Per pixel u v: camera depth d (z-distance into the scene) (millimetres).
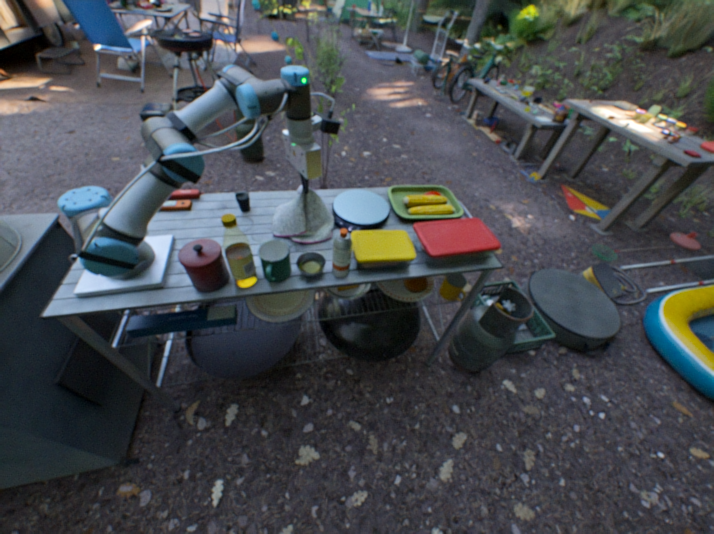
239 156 2804
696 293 1797
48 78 3726
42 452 831
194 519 1008
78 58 4410
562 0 4865
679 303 1720
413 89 4975
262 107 586
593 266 1970
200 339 1226
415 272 857
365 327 1213
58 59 4289
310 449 1184
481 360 1334
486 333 1244
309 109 661
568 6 4855
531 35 5215
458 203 1087
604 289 1920
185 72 4434
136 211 562
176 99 2778
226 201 1008
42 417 759
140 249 726
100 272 565
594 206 2783
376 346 1205
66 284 714
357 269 844
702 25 3464
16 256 734
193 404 1258
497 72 4875
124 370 908
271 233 915
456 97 4568
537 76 4707
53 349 814
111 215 551
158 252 791
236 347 1216
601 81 3997
